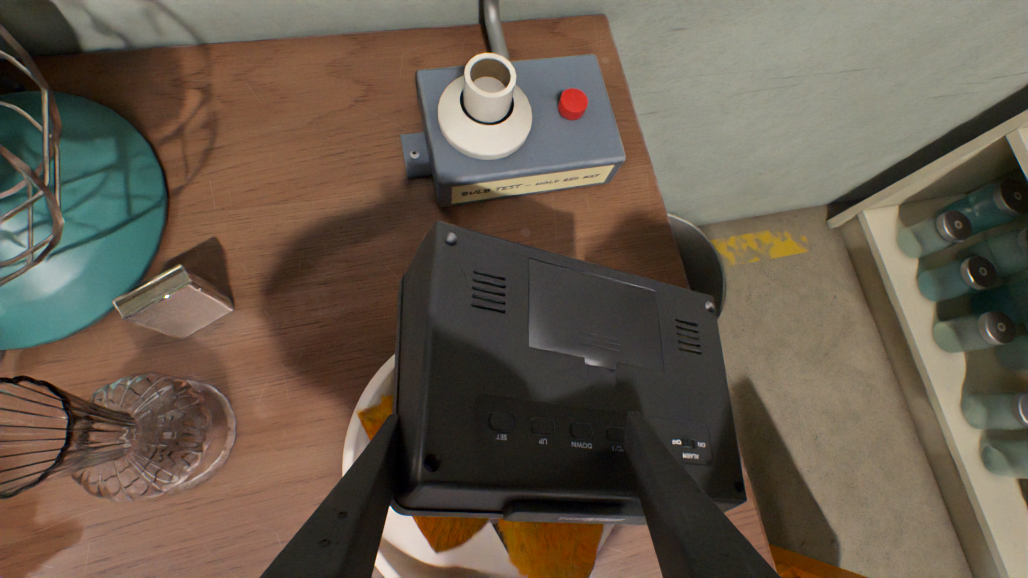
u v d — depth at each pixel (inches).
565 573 11.01
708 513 5.22
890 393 50.67
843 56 27.33
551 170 15.95
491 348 6.92
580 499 6.85
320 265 15.79
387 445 6.28
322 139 16.87
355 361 15.21
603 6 19.93
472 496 6.28
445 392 6.39
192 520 13.55
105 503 13.36
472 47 18.64
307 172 16.50
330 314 15.45
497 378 6.79
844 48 26.60
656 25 21.66
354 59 17.81
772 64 26.54
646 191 18.16
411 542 13.69
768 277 52.01
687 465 7.69
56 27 15.68
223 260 15.40
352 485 5.57
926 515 47.95
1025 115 36.03
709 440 8.11
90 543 13.09
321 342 15.20
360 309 15.62
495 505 6.64
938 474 48.61
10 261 8.55
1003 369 47.82
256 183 16.16
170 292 12.37
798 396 49.14
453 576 13.62
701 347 8.81
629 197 18.00
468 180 15.39
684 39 22.98
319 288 15.60
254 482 14.00
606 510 7.05
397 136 17.29
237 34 17.40
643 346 8.20
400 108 17.58
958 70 31.88
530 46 19.03
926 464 49.28
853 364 50.89
